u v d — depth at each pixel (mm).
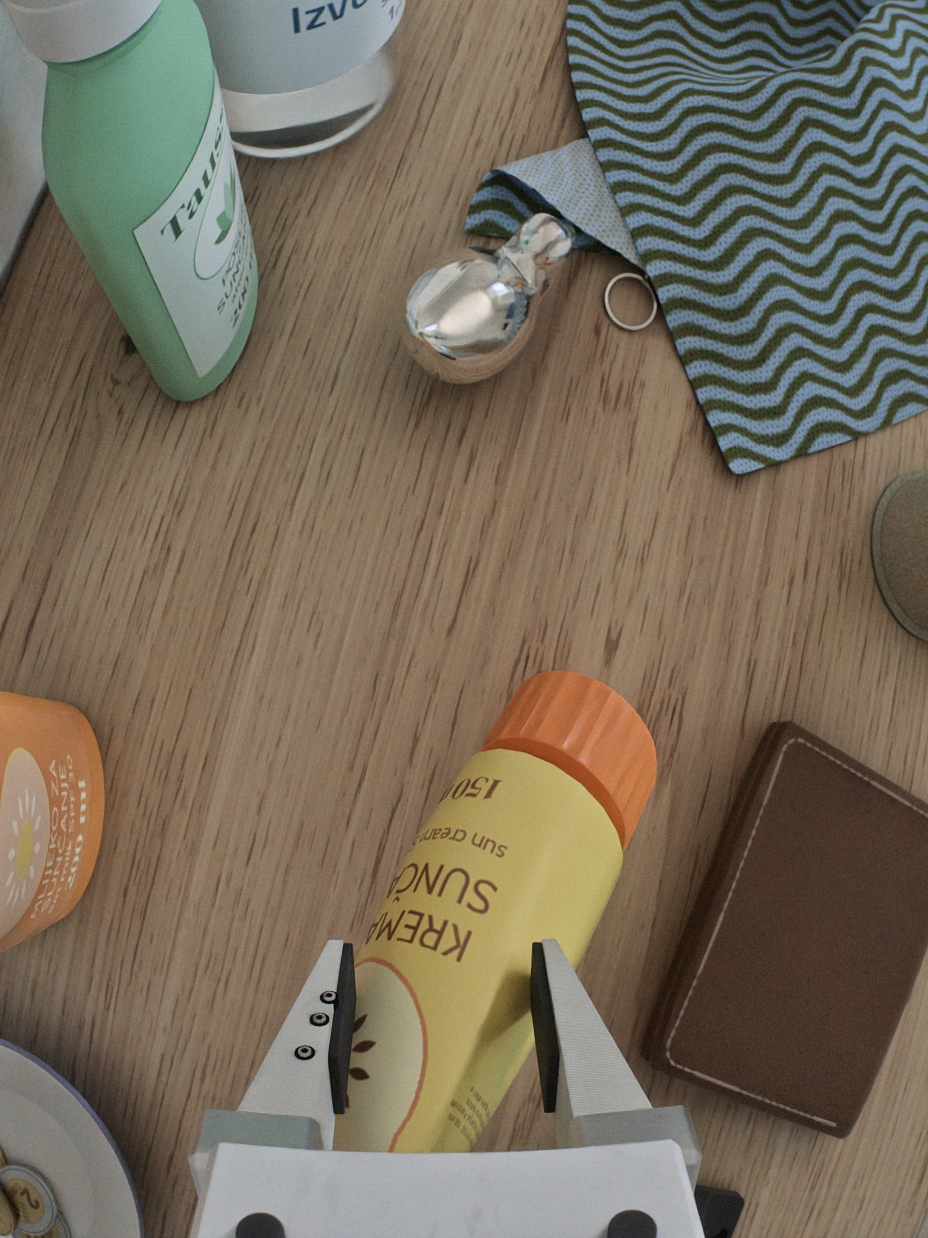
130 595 274
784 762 273
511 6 313
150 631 273
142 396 281
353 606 281
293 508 282
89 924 261
